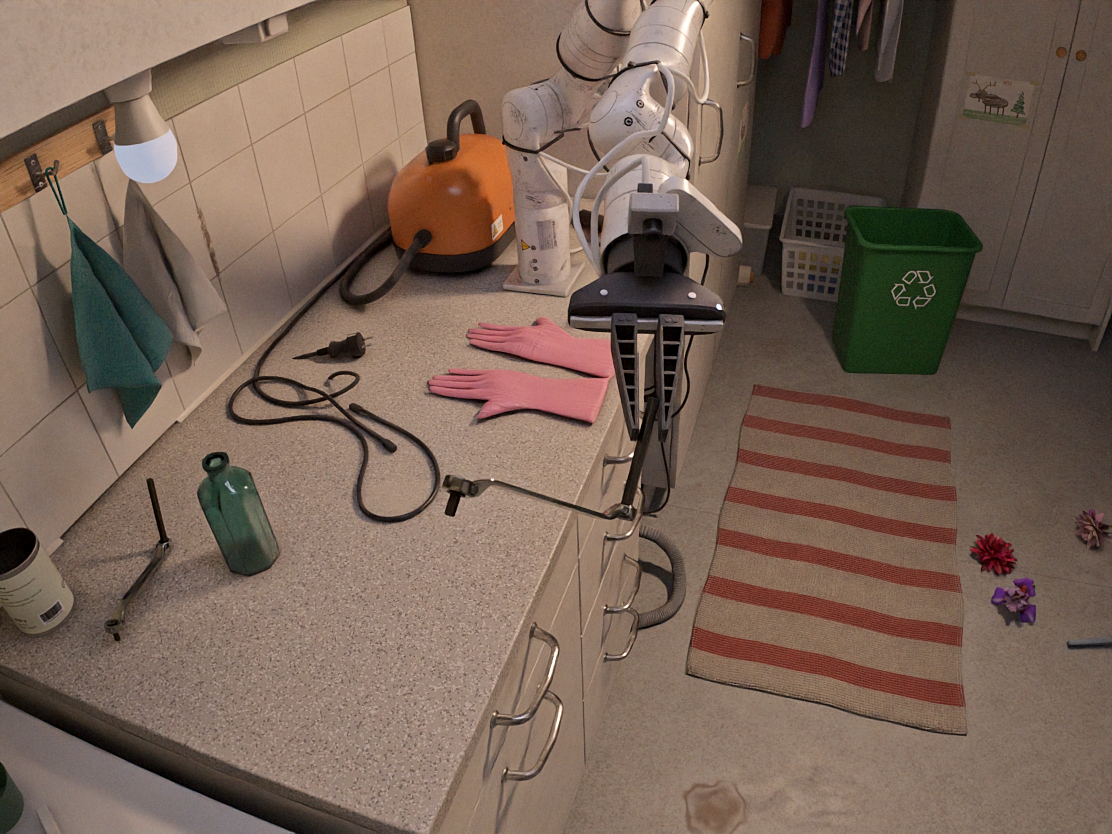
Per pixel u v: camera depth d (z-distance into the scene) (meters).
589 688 1.419
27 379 0.878
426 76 1.632
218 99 1.096
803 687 1.749
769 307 3.029
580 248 1.496
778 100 3.147
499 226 1.434
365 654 0.820
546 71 1.548
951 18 2.297
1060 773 1.534
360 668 0.806
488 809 0.916
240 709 0.770
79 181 0.896
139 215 0.962
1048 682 1.710
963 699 1.690
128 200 0.947
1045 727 1.623
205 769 0.762
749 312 3.005
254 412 1.154
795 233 3.414
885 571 1.999
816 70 2.540
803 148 3.235
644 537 1.987
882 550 2.054
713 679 1.781
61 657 0.820
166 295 1.016
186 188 1.074
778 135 3.237
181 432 1.125
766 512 2.183
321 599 0.879
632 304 0.622
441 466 1.044
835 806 1.535
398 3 1.515
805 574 2.008
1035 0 2.140
